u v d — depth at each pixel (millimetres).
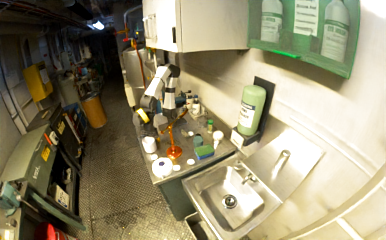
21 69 821
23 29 494
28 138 767
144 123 682
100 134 2255
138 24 1411
